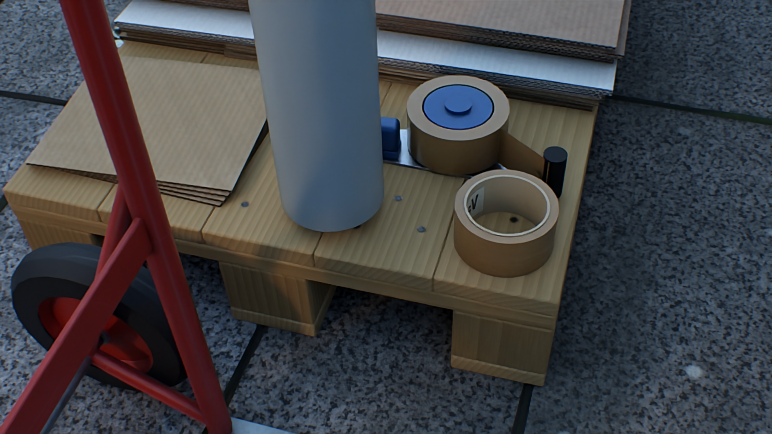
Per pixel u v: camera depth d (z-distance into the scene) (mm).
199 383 784
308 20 669
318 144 762
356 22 690
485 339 872
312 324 943
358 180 807
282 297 919
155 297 788
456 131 888
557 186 875
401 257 845
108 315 602
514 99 1007
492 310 835
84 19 504
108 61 530
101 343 836
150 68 1041
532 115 986
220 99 996
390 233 867
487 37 989
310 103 728
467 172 912
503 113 906
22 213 947
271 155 951
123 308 782
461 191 836
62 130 967
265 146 962
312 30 676
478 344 881
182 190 906
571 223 869
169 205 902
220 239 876
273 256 871
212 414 824
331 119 743
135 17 1074
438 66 990
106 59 528
